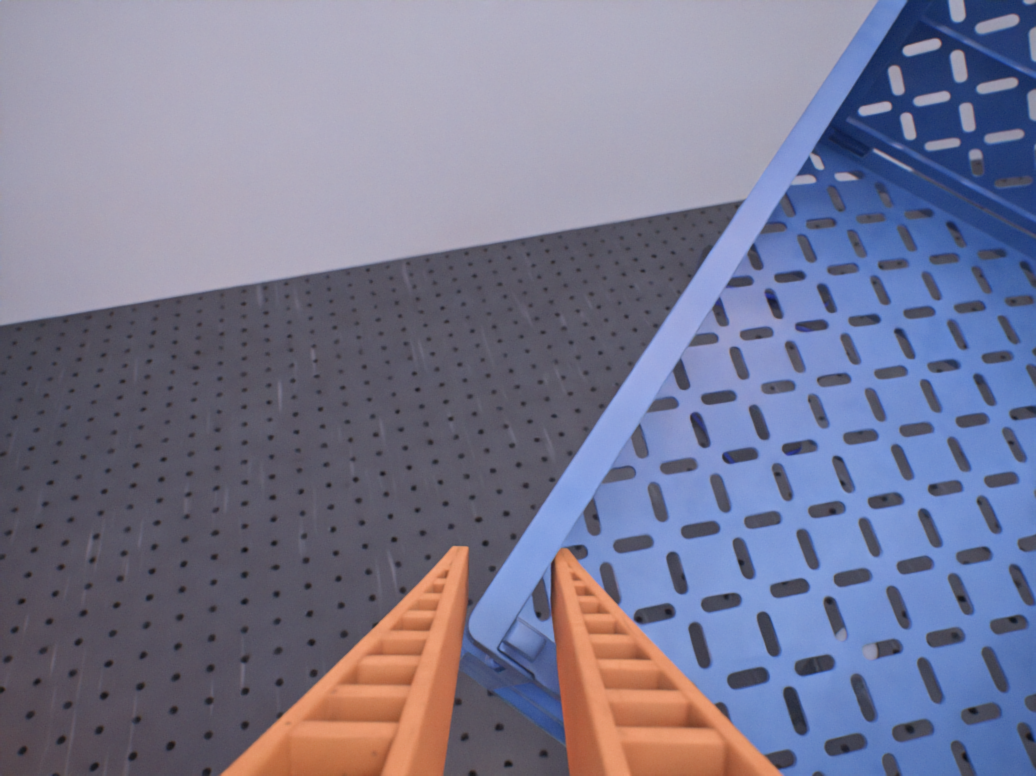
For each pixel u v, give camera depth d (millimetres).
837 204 958
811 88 875
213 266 838
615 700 89
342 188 810
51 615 571
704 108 856
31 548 615
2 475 671
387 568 592
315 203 814
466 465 665
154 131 716
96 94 679
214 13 657
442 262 889
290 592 579
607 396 722
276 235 830
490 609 146
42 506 648
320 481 657
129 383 752
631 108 831
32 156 704
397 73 735
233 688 526
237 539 615
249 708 516
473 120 792
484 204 872
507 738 497
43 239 765
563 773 481
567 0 728
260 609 569
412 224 866
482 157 827
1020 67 300
